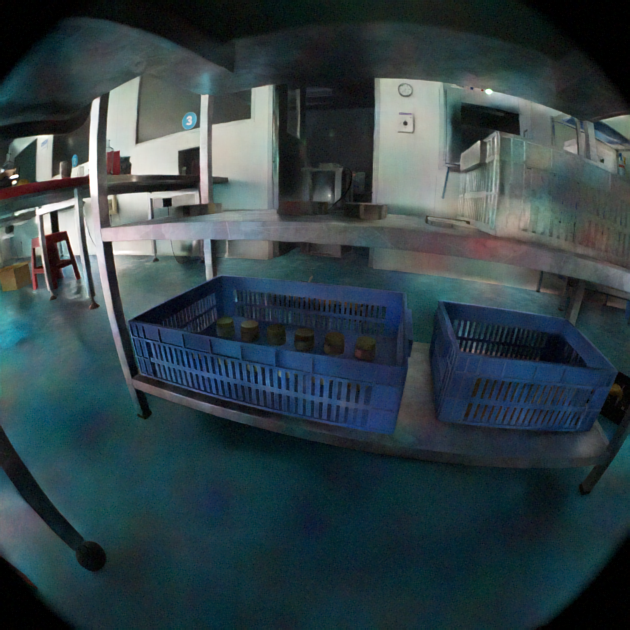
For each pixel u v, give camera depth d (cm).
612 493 37.5
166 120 342.5
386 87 187.3
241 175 250.1
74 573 28.6
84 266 143.0
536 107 151.6
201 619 28.9
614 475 42.4
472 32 13.5
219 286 99.9
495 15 9.3
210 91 73.6
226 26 16.0
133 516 46.0
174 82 61.6
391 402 50.4
